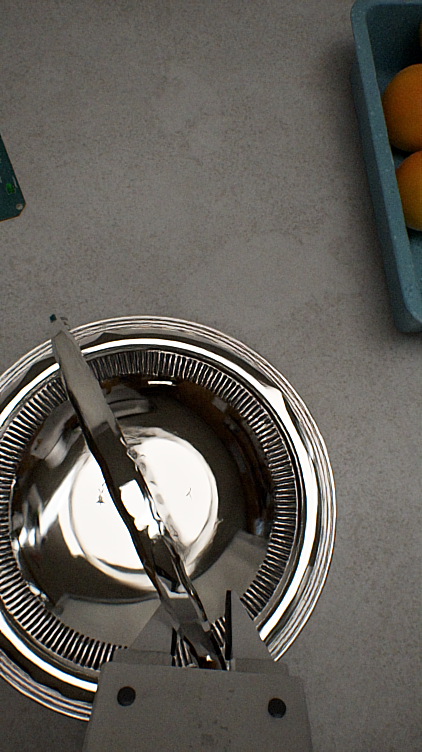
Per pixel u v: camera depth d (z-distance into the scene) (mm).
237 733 176
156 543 219
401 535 414
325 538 356
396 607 400
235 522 390
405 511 419
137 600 372
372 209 485
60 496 387
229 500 396
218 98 502
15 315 434
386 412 438
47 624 344
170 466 403
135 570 382
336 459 425
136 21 517
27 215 457
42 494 382
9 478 368
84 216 461
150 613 367
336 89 515
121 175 474
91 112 488
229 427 400
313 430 374
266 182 484
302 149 495
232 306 451
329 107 510
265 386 380
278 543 405
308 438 373
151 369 431
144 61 506
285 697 189
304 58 522
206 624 227
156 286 450
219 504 396
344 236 476
